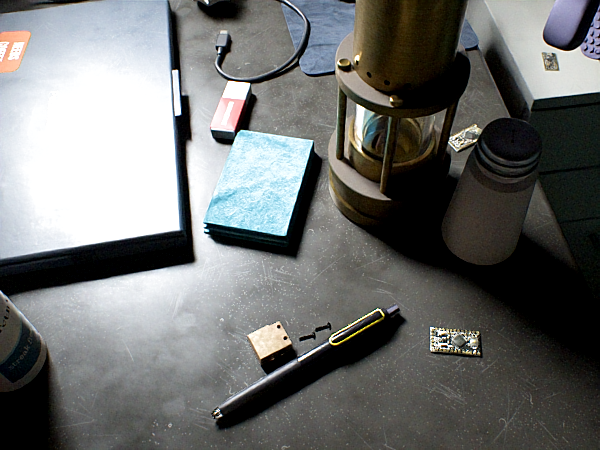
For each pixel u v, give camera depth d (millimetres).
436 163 433
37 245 435
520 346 402
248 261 447
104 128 503
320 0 631
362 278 436
